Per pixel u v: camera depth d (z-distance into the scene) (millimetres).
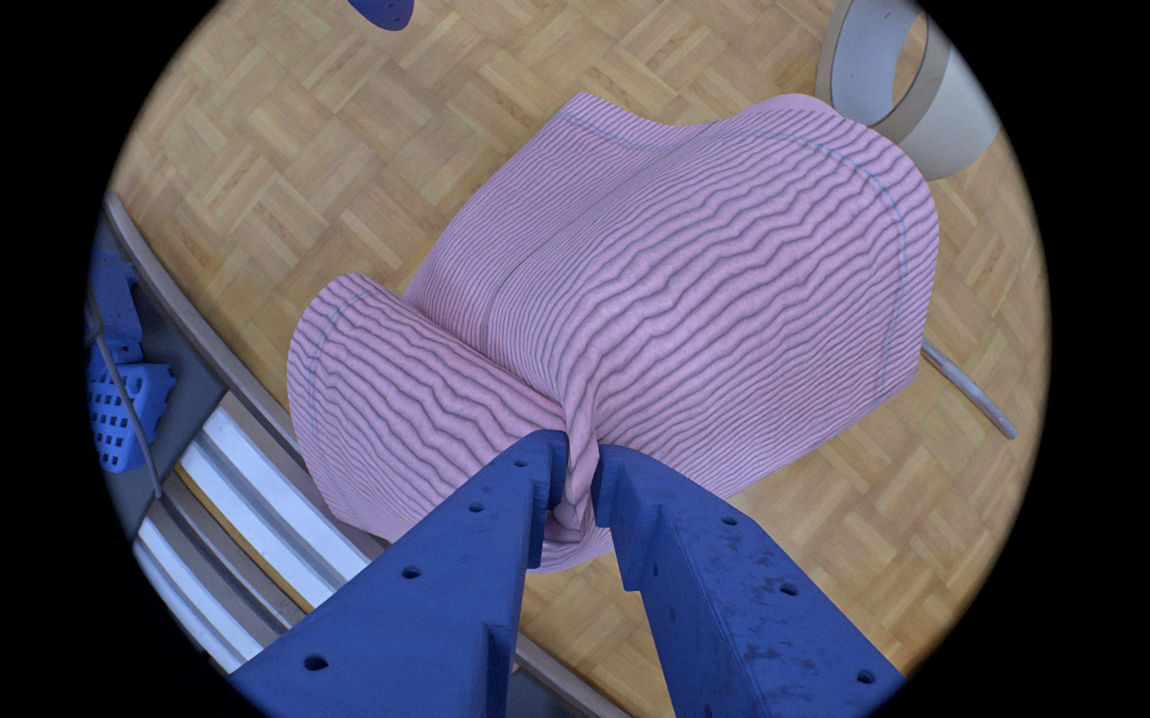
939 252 216
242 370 211
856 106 197
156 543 175
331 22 219
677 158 124
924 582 214
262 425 200
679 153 131
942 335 215
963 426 215
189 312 208
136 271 174
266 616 199
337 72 218
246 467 176
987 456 214
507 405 81
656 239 79
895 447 215
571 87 218
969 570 213
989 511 214
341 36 219
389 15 87
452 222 174
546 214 147
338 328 114
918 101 136
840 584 214
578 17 218
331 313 119
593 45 218
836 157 96
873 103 198
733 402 86
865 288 91
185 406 170
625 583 51
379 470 97
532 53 218
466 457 79
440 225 217
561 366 61
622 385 65
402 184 217
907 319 111
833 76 198
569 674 210
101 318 115
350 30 219
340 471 121
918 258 98
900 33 181
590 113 184
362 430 100
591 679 214
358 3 75
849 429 215
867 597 214
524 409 78
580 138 177
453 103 218
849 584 214
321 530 175
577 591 215
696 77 217
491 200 168
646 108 217
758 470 123
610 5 218
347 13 219
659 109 217
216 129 218
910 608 213
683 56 218
